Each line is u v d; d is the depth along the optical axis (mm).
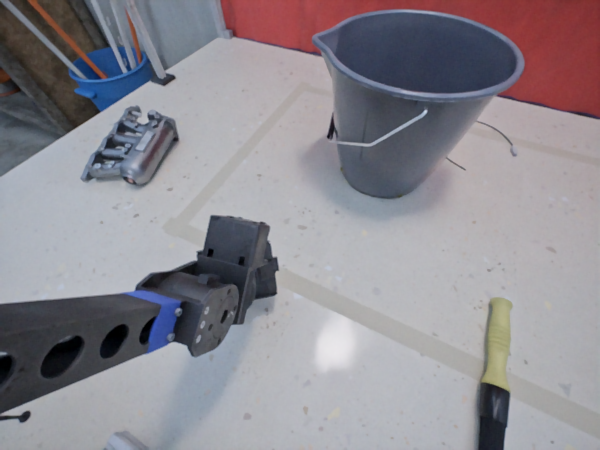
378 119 408
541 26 672
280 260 517
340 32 473
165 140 646
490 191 611
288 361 418
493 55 451
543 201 593
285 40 998
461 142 707
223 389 398
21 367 98
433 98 343
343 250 528
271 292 418
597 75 692
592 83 708
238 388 399
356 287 485
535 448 357
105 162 674
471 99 347
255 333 442
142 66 1344
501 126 743
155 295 191
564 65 712
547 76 742
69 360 137
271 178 639
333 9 855
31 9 1283
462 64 509
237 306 286
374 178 530
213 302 215
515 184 622
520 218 568
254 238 286
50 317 111
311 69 929
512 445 359
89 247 536
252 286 314
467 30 480
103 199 606
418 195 606
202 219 573
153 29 1387
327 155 683
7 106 1805
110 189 623
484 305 465
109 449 341
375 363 416
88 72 1435
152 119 641
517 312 458
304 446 361
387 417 378
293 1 892
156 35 1408
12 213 586
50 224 569
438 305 466
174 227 562
